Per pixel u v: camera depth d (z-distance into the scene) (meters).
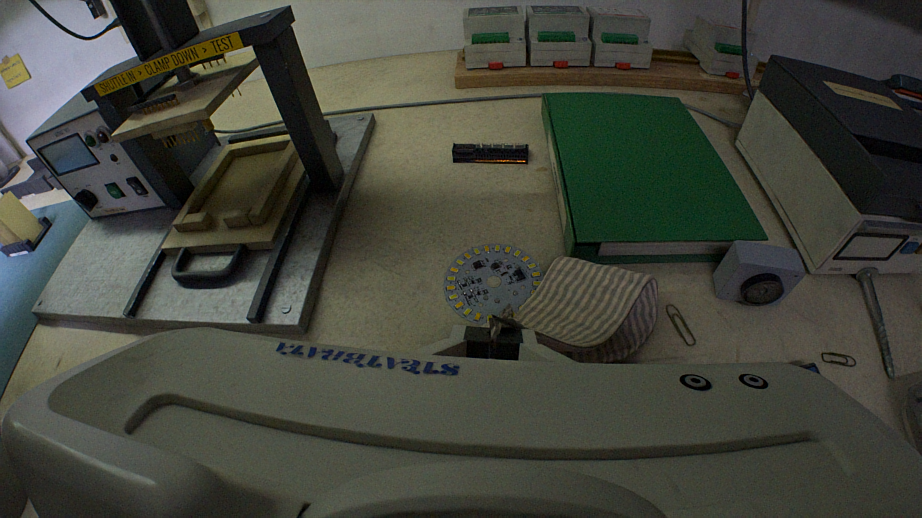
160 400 0.063
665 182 0.270
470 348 0.131
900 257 0.205
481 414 0.072
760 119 0.285
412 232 0.288
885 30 0.394
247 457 0.054
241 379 0.074
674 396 0.078
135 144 0.247
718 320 0.223
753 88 0.402
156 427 0.056
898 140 0.175
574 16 0.387
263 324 0.228
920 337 0.190
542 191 0.308
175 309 0.238
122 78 0.194
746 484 0.051
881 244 0.197
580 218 0.251
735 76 0.399
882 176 0.158
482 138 0.361
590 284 0.228
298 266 0.256
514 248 0.271
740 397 0.076
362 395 0.075
